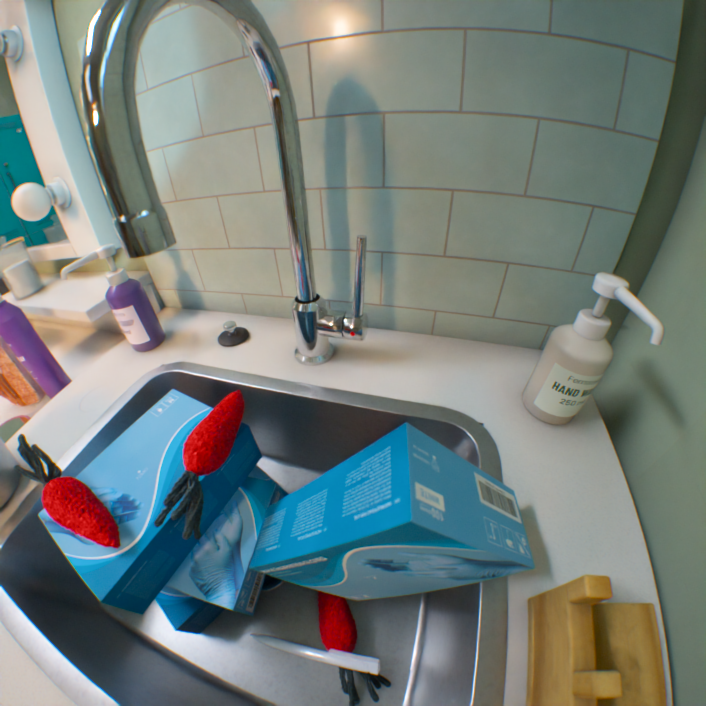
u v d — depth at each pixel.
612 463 0.223
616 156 0.203
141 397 0.348
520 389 0.308
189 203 0.371
